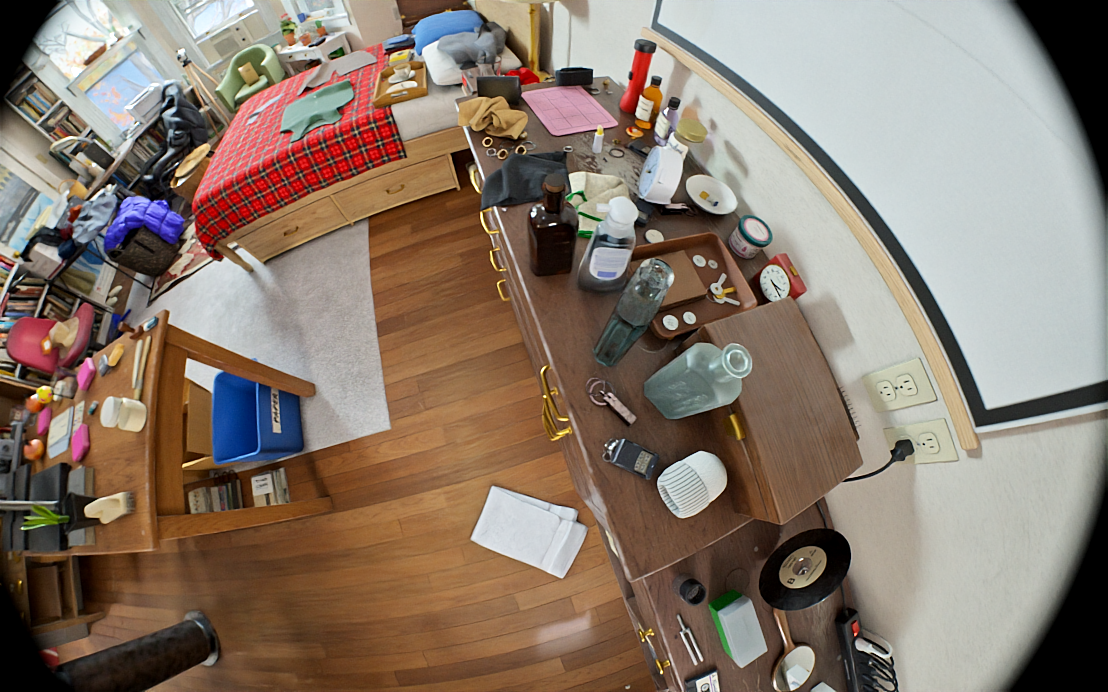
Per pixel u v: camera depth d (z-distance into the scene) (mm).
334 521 1071
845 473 273
